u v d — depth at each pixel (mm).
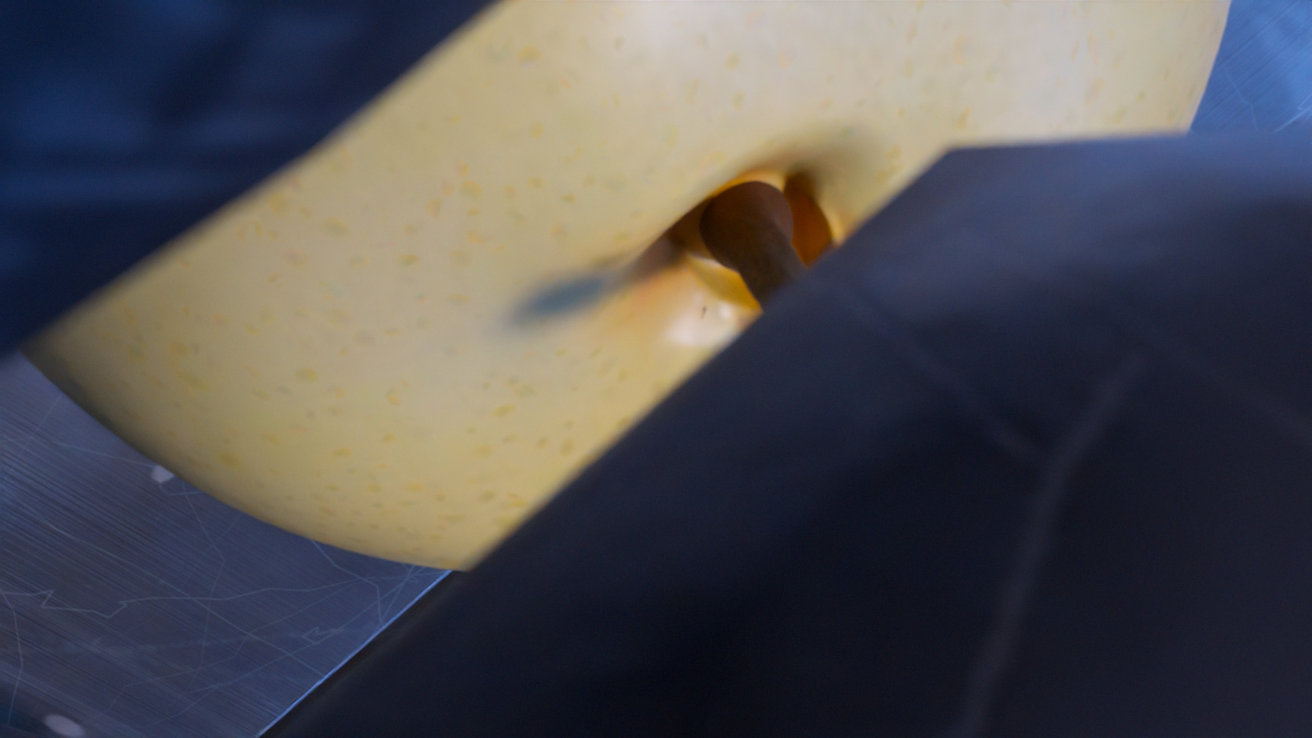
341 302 129
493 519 144
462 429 138
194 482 149
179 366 136
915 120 131
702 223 138
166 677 256
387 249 127
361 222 126
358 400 135
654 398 140
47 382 229
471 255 127
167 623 251
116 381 141
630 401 139
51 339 143
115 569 245
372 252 127
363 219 126
